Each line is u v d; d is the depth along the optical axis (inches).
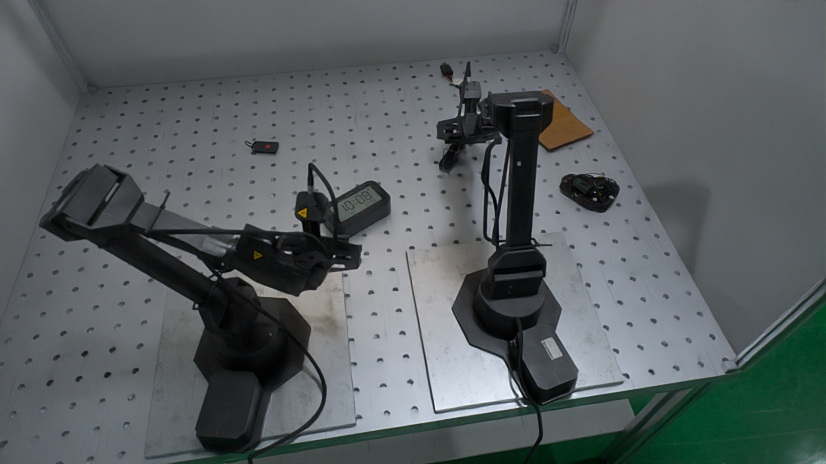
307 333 40.90
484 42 63.61
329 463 54.44
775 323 35.66
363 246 47.12
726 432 66.13
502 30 62.74
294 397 38.19
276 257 30.93
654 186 49.49
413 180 52.09
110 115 57.43
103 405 38.20
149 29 55.92
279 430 36.75
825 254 32.11
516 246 37.01
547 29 63.61
